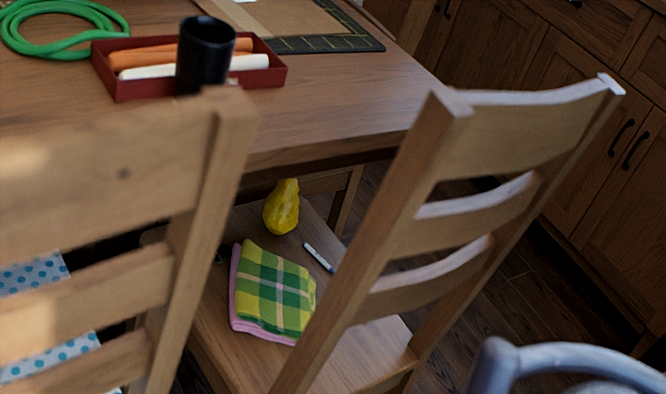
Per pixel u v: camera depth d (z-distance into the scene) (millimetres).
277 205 1099
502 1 1913
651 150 1581
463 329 1770
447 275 755
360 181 2157
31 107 738
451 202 637
